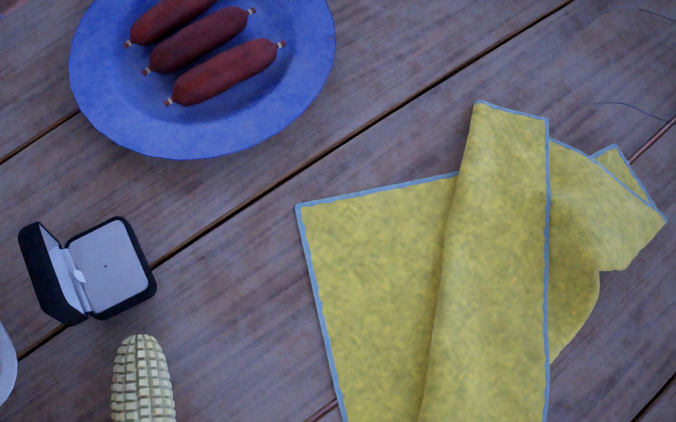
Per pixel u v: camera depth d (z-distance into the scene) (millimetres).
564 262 428
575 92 502
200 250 439
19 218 443
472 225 442
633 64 518
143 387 359
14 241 436
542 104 495
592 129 488
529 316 422
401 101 491
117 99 467
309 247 440
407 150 474
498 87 499
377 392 404
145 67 491
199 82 455
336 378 406
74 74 471
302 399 402
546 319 421
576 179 460
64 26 512
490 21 527
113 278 407
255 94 483
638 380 411
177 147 449
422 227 448
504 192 455
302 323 422
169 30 489
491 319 420
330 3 526
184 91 455
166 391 368
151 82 486
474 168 454
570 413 402
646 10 546
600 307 431
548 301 428
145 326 417
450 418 386
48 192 452
